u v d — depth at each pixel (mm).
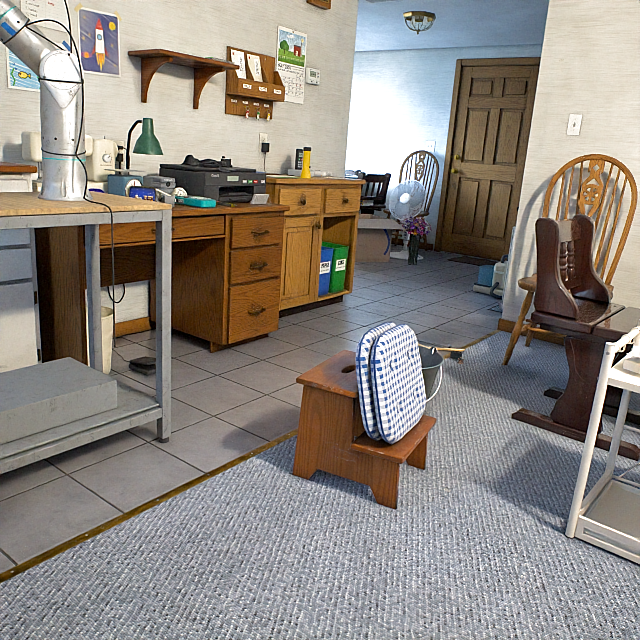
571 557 1625
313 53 3917
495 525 1749
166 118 3123
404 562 1561
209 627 1301
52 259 2357
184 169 2889
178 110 3172
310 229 3655
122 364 2787
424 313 4108
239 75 3404
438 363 2478
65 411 1842
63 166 1761
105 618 1302
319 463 1885
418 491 1902
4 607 1308
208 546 1567
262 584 1444
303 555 1560
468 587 1483
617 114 3211
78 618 1296
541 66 3404
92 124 2802
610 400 2588
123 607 1338
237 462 1994
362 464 1812
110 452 2000
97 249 2181
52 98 1705
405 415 1844
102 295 3051
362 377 1730
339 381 1822
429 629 1340
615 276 3360
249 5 3397
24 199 1741
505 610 1413
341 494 1855
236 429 2232
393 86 6914
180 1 3031
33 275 2322
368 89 7119
